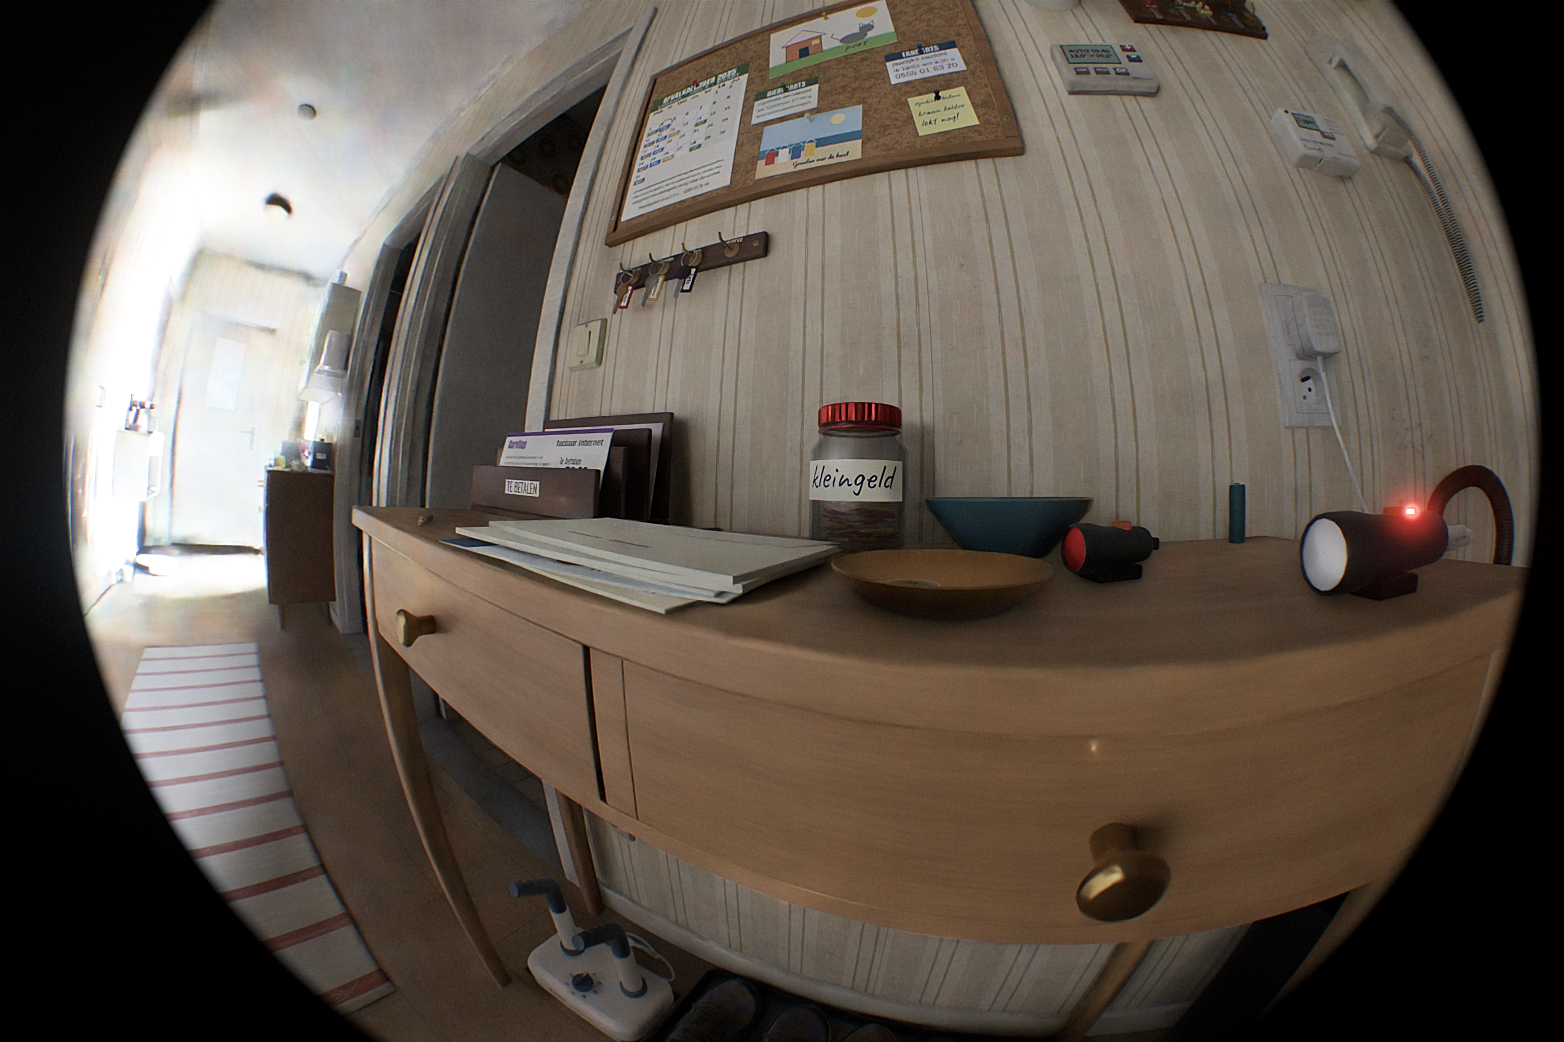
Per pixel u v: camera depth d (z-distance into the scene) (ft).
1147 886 0.182
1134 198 1.133
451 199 3.562
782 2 1.920
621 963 0.960
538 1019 0.671
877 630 0.447
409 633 0.693
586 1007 0.778
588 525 0.982
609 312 1.998
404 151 4.780
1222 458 0.971
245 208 3.977
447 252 3.620
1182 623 0.351
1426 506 0.536
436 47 3.108
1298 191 0.832
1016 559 0.616
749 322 1.661
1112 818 0.279
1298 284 0.858
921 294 1.411
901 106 1.481
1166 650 0.294
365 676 3.414
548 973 0.907
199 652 1.788
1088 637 0.366
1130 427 1.107
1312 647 0.201
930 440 1.350
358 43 2.413
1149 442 1.078
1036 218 1.274
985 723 0.315
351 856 1.105
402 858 1.346
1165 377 1.071
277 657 2.784
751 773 0.438
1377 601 0.217
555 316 2.130
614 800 0.525
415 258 3.646
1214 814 0.229
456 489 3.759
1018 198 1.304
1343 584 0.241
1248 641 0.260
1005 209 1.320
